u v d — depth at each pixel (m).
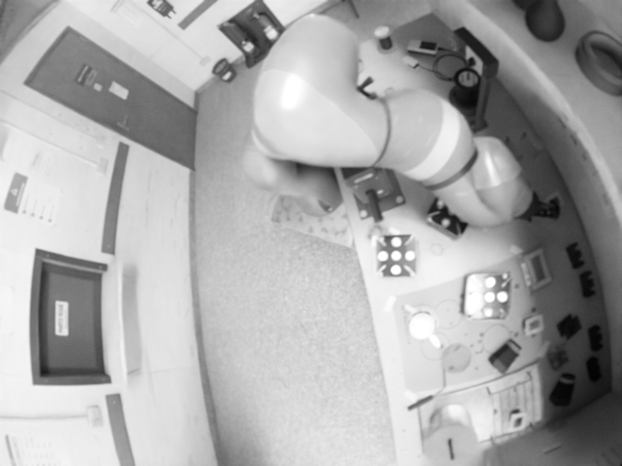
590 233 0.320
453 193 0.336
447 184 0.326
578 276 0.323
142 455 0.953
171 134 2.787
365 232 0.734
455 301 0.519
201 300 2.186
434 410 0.417
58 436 0.615
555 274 0.372
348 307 1.480
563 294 0.338
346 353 1.363
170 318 1.860
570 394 0.186
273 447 1.278
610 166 0.125
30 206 1.194
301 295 1.688
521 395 0.297
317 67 0.267
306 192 0.837
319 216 0.976
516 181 0.316
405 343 0.549
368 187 0.636
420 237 0.636
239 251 2.133
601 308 0.241
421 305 0.567
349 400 1.213
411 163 0.321
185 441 1.283
